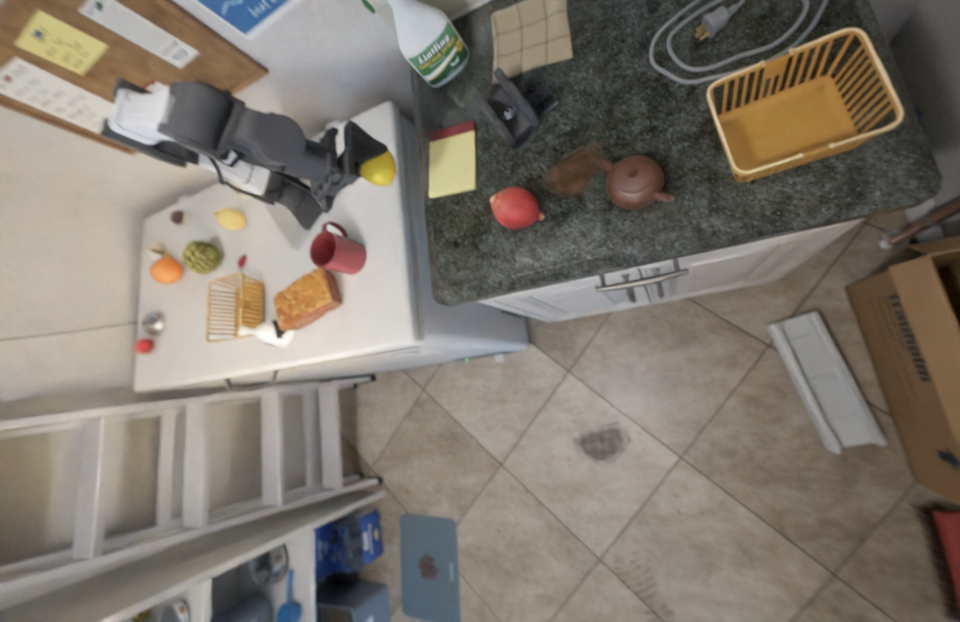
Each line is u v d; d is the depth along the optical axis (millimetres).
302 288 951
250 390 1086
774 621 1181
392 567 1742
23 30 778
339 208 1014
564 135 719
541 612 1457
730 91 612
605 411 1468
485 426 1657
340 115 1136
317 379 1836
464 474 1665
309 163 579
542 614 1455
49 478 1145
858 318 1185
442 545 1655
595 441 1467
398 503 1776
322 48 910
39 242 1229
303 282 953
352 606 1559
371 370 1645
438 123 844
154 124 513
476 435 1668
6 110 974
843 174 537
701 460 1318
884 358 1096
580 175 692
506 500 1574
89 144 1124
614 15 711
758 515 1233
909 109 525
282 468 1482
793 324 1242
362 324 928
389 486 1808
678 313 1412
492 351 1407
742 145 591
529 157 742
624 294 1112
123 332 1372
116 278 1385
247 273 1133
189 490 1280
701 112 625
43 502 1125
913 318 867
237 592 1520
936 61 979
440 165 816
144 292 1354
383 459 1843
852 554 1133
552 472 1515
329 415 1709
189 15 788
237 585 1526
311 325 997
